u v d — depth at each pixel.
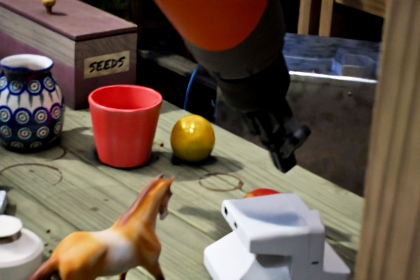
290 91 1.854
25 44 1.914
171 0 1.019
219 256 1.313
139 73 3.998
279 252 1.250
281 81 1.141
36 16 1.872
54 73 1.855
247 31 1.053
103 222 1.449
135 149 1.598
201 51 1.082
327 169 1.892
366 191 0.650
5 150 1.656
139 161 1.615
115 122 1.570
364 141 1.861
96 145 1.623
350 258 1.392
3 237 1.282
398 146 0.623
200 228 1.448
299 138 1.159
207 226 1.454
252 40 1.066
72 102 1.827
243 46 1.067
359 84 1.826
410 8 0.596
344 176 1.890
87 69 1.816
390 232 0.641
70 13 1.901
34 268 1.285
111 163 1.611
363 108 1.841
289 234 1.248
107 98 1.649
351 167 1.882
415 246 0.627
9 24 1.945
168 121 1.805
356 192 1.897
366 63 1.880
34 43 1.888
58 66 1.840
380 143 0.633
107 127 1.580
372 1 2.990
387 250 0.646
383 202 0.641
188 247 1.396
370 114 1.842
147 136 1.600
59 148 1.674
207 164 1.647
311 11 3.192
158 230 1.436
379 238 0.649
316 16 3.212
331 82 1.834
